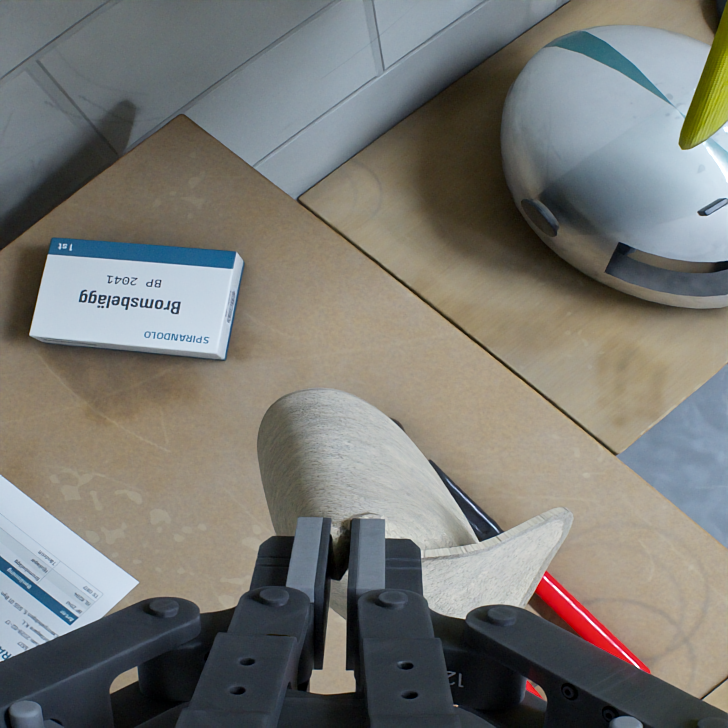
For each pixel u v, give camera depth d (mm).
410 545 246
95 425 742
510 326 1193
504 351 1188
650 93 964
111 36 723
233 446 733
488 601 333
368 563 229
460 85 1245
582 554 706
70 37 692
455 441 725
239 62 879
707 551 701
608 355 1180
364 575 224
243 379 741
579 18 1252
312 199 1232
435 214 1220
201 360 745
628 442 1163
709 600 696
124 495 732
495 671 203
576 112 983
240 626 202
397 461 367
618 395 1172
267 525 723
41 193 845
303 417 411
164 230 763
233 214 761
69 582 724
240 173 766
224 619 213
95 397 745
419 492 336
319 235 755
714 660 688
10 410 747
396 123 1244
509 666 196
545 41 1249
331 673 703
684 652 691
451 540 302
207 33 805
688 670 688
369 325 742
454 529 326
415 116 1242
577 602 688
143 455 736
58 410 745
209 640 205
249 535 722
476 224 1215
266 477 392
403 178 1229
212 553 722
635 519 708
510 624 204
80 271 730
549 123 1000
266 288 751
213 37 816
